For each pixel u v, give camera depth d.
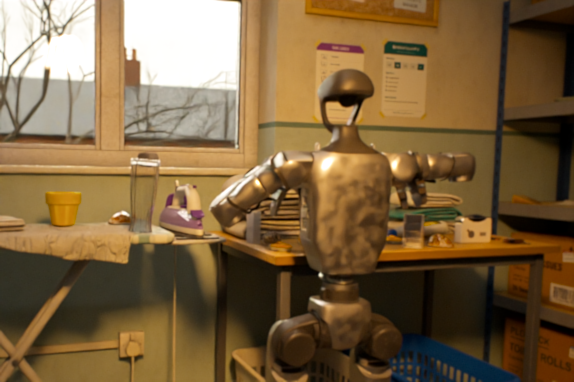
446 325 2.493
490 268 2.500
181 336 2.115
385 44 2.280
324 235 1.314
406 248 1.710
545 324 2.379
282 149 2.180
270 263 1.649
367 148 1.333
